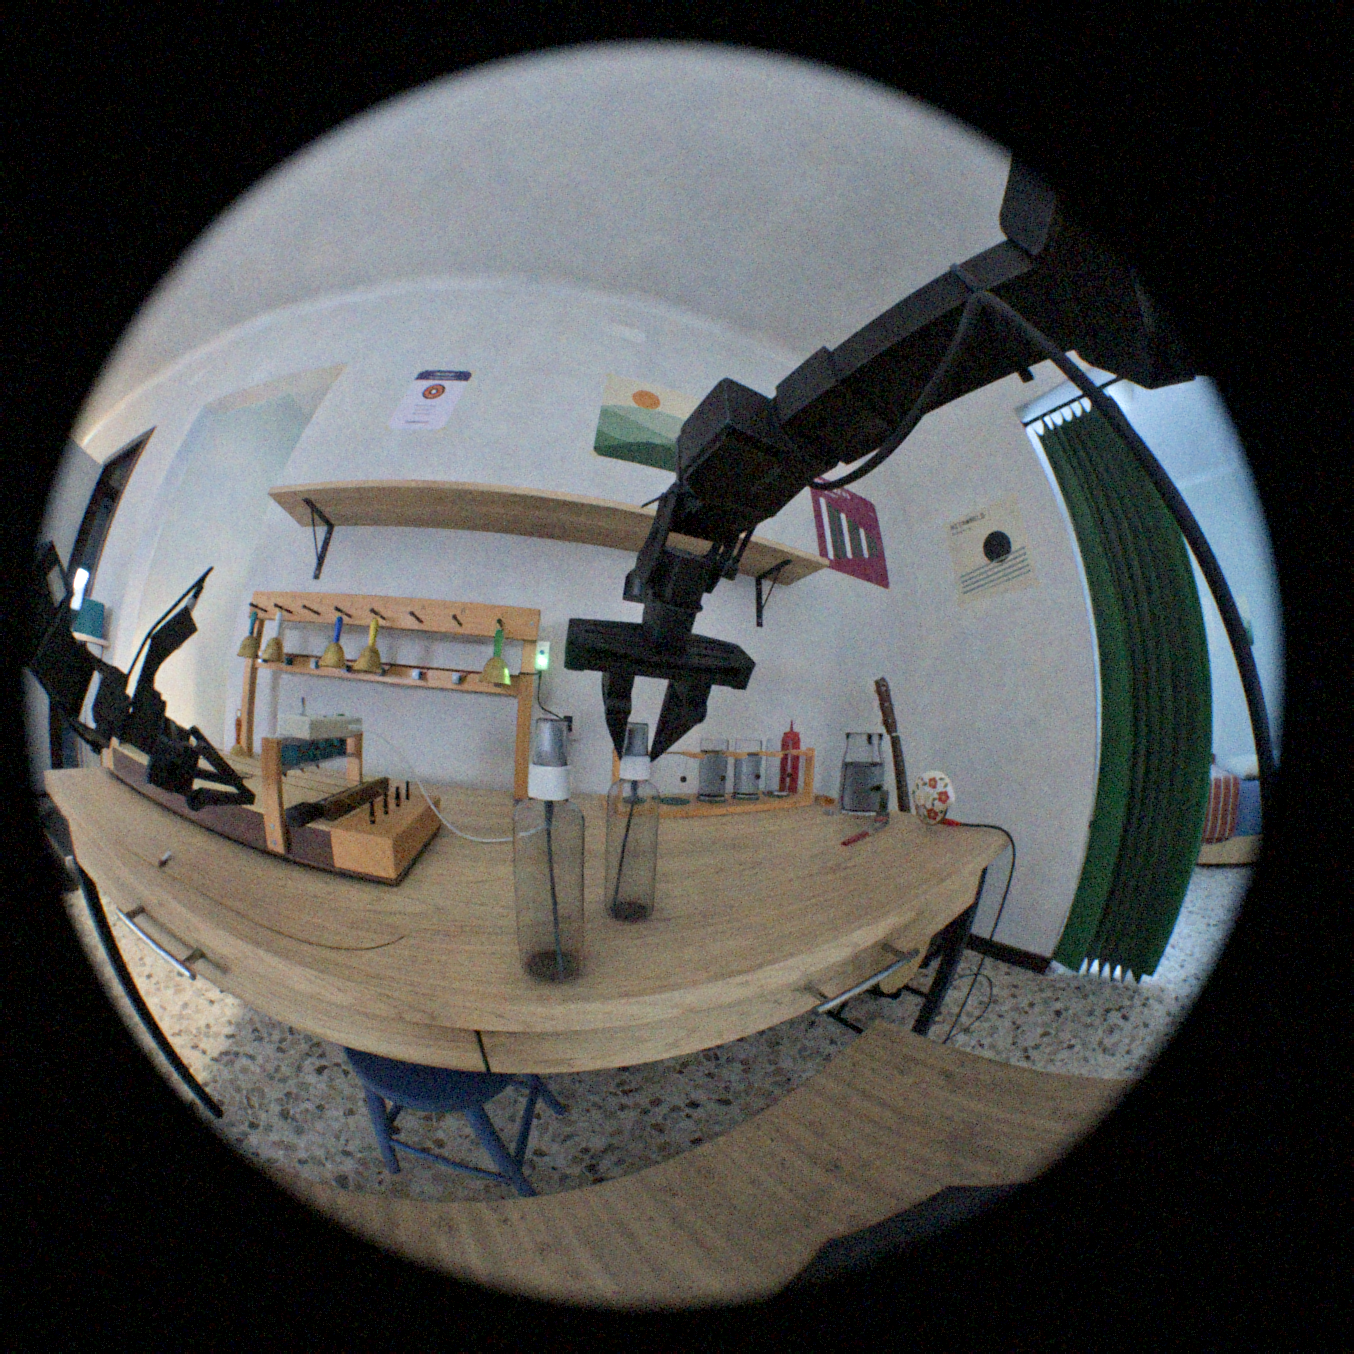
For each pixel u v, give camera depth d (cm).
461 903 26.9
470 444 83.1
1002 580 96.4
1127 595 44.9
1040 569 78.9
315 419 64.7
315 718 28.2
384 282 65.6
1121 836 37.4
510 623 71.9
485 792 73.3
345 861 24.2
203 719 91.7
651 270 90.6
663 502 22.6
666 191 49.3
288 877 19.3
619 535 86.5
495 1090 22.3
